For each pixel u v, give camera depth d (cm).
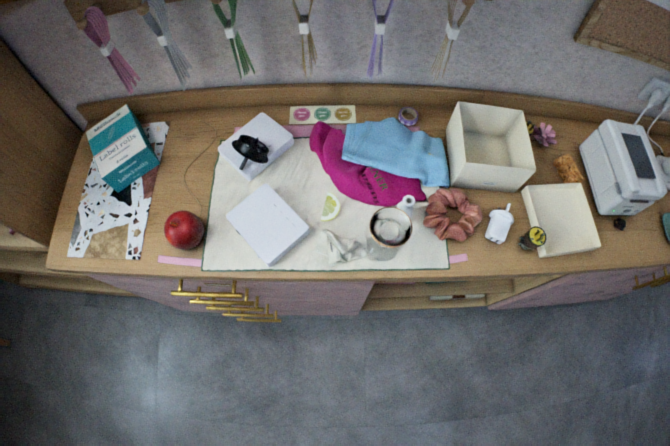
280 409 134.1
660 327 144.5
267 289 85.8
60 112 71.2
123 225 66.8
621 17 47.6
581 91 70.8
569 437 127.2
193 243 61.9
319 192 70.0
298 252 65.5
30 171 62.5
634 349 141.0
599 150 67.0
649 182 58.5
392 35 61.0
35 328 140.5
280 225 64.5
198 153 73.4
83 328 142.6
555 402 133.8
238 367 140.0
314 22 58.1
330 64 68.4
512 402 134.8
